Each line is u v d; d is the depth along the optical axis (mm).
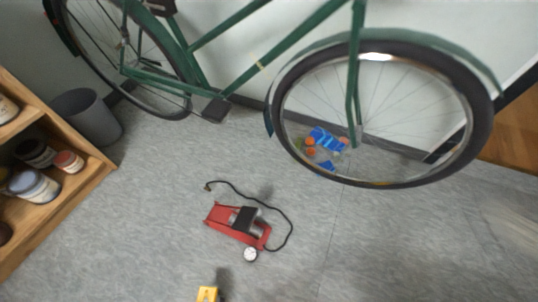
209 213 984
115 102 1404
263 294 818
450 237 940
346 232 950
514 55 683
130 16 746
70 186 973
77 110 1161
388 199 1039
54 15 940
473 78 481
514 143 1238
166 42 779
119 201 1028
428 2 668
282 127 892
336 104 1108
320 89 1076
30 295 813
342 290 826
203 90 840
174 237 935
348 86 570
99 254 895
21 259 870
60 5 858
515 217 992
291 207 1014
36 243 902
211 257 890
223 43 1097
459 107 874
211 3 957
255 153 1191
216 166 1141
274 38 965
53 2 848
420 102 923
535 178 1109
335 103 1105
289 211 1003
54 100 1054
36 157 947
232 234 931
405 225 969
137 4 722
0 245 815
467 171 1131
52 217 927
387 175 1115
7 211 906
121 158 1168
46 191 894
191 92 869
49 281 839
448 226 967
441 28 704
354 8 443
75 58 1124
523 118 1353
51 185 913
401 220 981
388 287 832
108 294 816
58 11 886
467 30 682
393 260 887
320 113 1199
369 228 960
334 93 1061
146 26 754
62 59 1074
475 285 837
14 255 842
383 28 491
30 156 929
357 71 632
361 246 917
